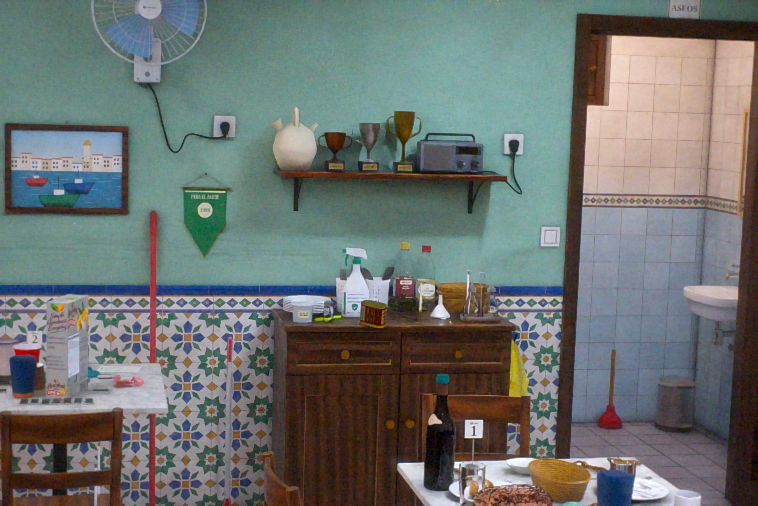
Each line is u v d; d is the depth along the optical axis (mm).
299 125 5027
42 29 4932
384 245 5299
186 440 5236
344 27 5158
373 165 5111
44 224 5021
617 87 7044
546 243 5426
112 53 4994
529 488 3111
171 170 5092
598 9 5357
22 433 3697
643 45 7047
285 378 4898
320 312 5051
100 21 4971
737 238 6860
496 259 5401
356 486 4985
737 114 6873
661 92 7097
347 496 4983
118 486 3829
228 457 5184
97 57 4985
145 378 4603
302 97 5159
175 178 5099
